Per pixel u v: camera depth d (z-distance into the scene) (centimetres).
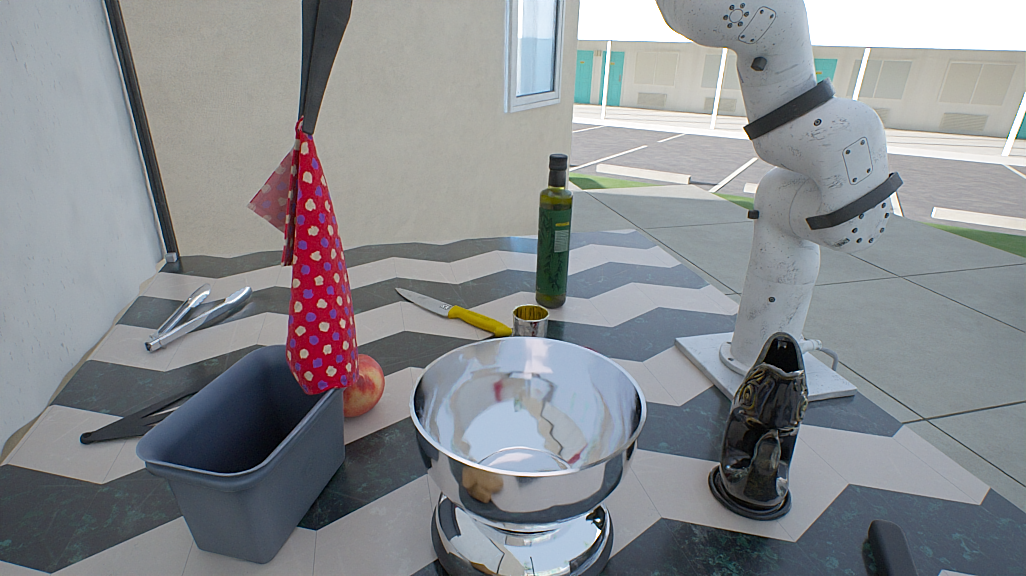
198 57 173.9
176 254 130.5
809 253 81.0
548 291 108.9
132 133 119.0
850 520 63.7
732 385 85.3
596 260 135.1
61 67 92.3
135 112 117.1
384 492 66.2
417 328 102.7
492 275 125.7
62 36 93.0
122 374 87.6
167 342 95.2
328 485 67.1
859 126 64.1
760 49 64.7
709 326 105.5
